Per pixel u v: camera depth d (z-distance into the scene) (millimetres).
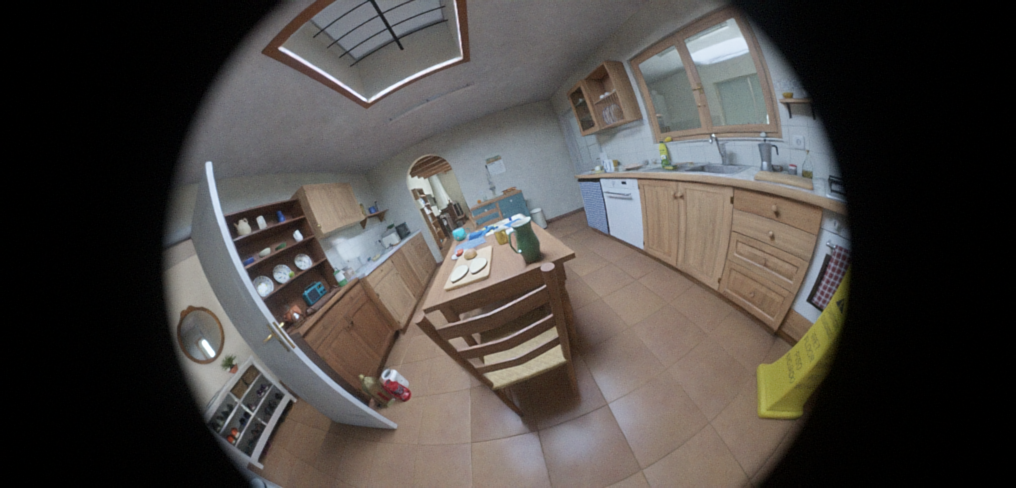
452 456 653
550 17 711
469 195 3360
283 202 972
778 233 300
